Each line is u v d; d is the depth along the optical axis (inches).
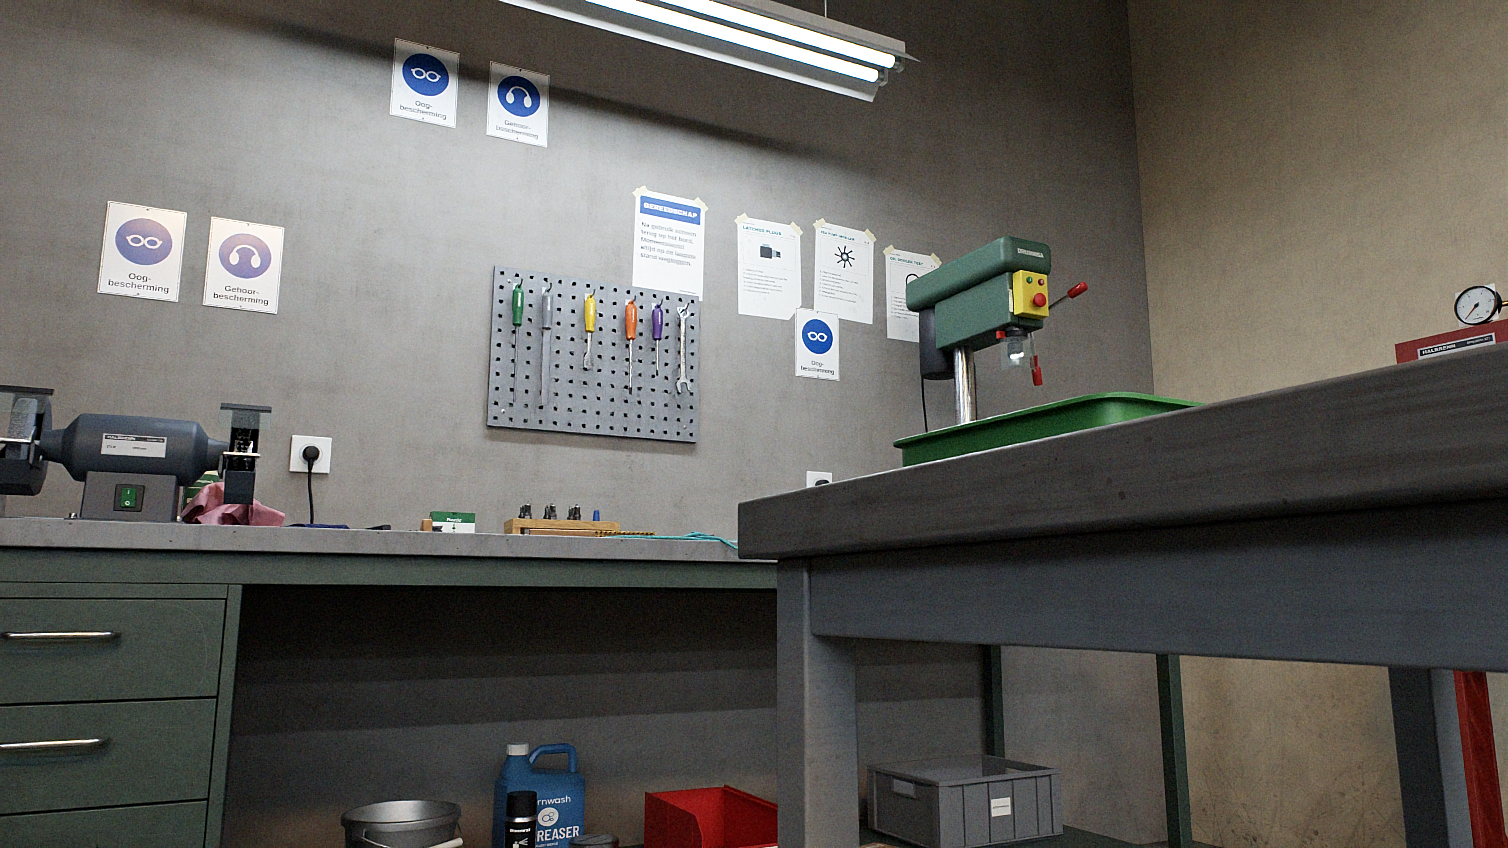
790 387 113.83
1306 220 122.24
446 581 65.97
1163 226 142.05
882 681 113.48
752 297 113.31
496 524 96.25
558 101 106.02
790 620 25.39
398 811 79.55
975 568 19.27
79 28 86.35
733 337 111.41
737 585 75.62
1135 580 15.76
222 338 87.78
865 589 22.68
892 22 129.36
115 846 55.68
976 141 132.98
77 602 56.59
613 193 107.33
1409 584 12.02
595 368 102.63
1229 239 131.97
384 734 88.90
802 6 123.00
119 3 88.09
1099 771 126.13
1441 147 108.57
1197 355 135.11
